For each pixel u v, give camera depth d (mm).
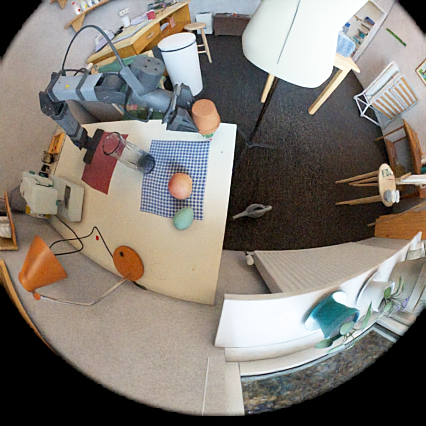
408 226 448
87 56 597
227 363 122
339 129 1357
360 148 1295
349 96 1539
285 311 185
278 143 1302
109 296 234
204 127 379
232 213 1154
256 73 1558
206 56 1674
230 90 1471
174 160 482
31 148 343
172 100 291
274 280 425
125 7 581
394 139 1082
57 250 265
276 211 1149
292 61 299
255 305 195
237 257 914
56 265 96
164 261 397
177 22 1390
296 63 298
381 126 1311
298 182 1206
